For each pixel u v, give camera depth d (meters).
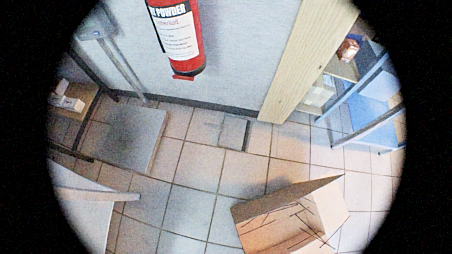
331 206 0.735
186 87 0.964
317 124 1.137
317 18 0.399
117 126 1.040
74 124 1.136
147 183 0.976
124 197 0.758
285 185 0.976
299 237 0.806
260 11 0.449
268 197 0.777
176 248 0.831
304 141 1.087
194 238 0.860
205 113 1.166
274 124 1.134
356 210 0.891
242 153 1.056
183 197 0.949
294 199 0.482
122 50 0.718
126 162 0.946
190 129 1.119
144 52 0.721
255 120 1.146
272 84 0.756
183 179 0.991
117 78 0.986
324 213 0.732
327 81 0.897
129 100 1.215
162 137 1.095
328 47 0.483
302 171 1.008
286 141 1.087
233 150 1.065
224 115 1.106
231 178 0.996
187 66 0.546
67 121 1.148
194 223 0.892
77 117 0.886
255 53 0.625
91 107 0.932
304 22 0.427
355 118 0.902
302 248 0.671
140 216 0.896
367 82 0.867
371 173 0.986
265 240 0.847
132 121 1.054
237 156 1.048
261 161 1.036
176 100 1.141
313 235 0.748
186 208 0.924
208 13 0.490
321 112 1.040
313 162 1.030
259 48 0.596
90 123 1.138
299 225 0.874
